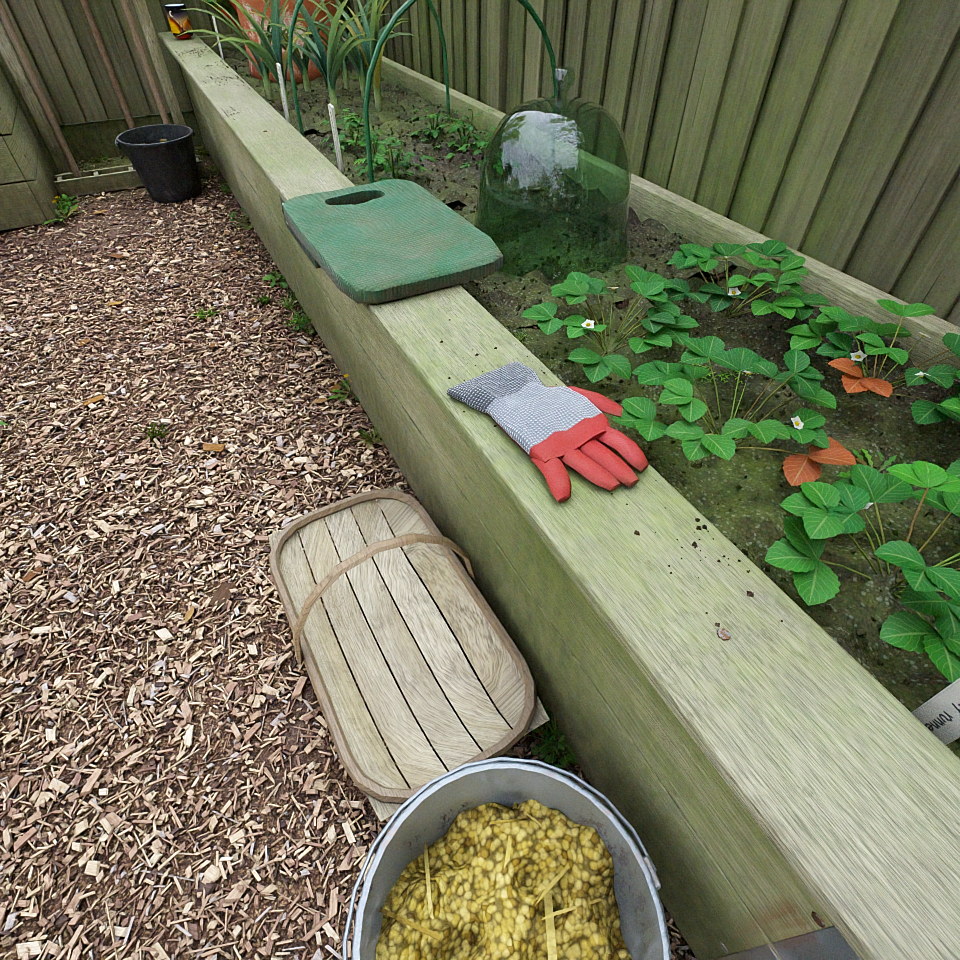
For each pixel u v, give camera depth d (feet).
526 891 1.984
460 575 2.958
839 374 2.641
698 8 3.614
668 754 1.812
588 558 1.616
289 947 2.238
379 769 2.408
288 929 2.246
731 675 1.371
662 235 3.805
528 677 2.553
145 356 5.106
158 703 2.925
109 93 8.598
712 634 1.448
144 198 7.878
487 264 2.769
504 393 2.066
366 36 5.763
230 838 2.460
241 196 7.118
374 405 4.108
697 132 3.897
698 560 1.611
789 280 2.769
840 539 1.989
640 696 1.851
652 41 3.992
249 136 4.533
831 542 1.965
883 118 2.903
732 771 1.224
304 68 6.366
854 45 2.917
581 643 2.146
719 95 3.646
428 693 2.807
